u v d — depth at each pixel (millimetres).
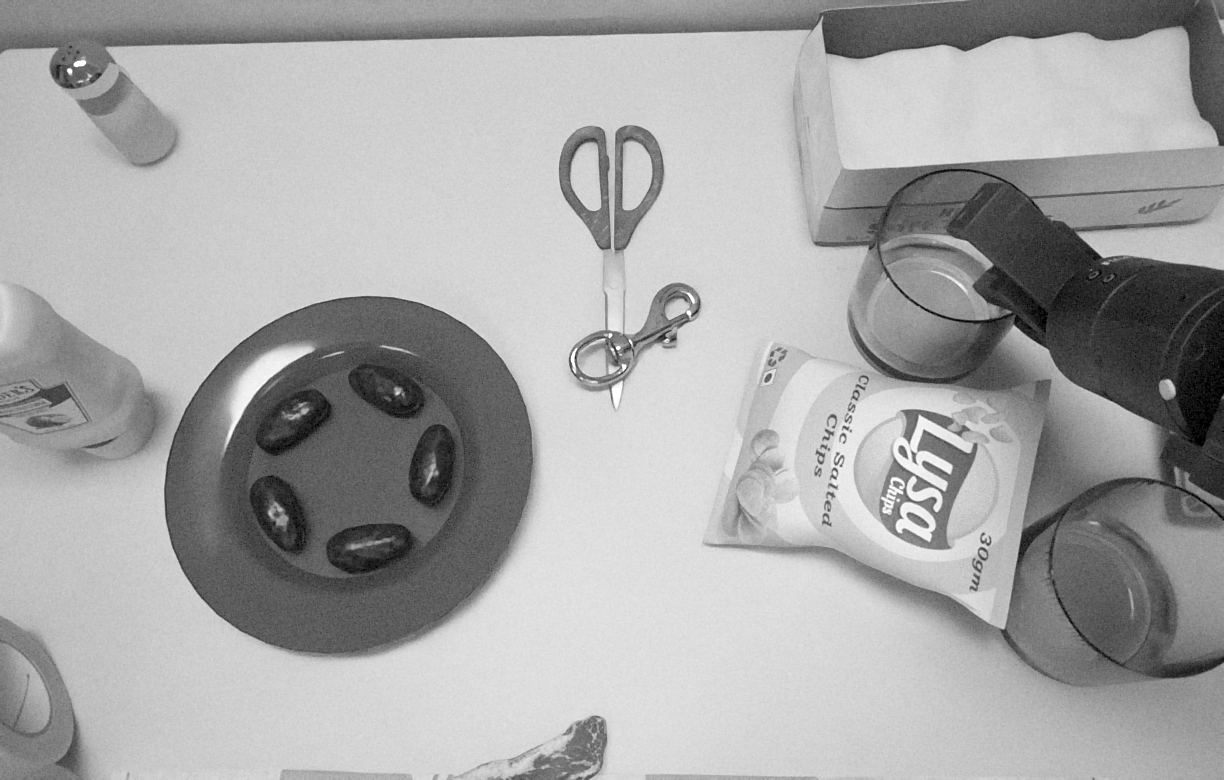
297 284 576
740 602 500
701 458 528
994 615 443
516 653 495
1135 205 540
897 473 467
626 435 534
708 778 469
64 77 535
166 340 567
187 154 613
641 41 630
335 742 483
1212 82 542
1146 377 315
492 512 505
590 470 528
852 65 577
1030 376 537
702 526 514
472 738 481
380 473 527
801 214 579
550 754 467
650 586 504
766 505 482
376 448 532
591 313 562
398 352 544
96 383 474
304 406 523
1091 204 537
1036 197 528
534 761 466
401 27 644
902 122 563
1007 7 546
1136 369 321
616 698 485
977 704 477
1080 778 463
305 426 525
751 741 475
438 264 577
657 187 583
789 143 597
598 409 540
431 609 488
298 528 505
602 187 585
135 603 512
